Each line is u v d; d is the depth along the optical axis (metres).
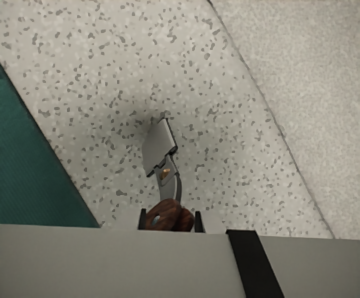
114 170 0.301
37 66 0.281
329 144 0.347
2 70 0.274
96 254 0.089
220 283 0.081
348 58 0.348
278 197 0.343
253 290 0.078
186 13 0.309
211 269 0.086
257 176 0.336
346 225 0.358
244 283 0.080
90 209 0.298
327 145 0.347
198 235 0.100
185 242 0.096
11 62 0.276
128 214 0.181
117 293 0.076
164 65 0.307
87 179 0.296
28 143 0.282
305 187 0.349
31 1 0.277
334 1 0.340
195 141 0.318
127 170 0.304
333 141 0.348
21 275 0.080
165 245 0.094
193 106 0.315
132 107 0.302
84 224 0.297
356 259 0.093
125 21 0.296
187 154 0.317
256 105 0.331
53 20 0.282
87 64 0.291
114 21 0.294
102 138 0.297
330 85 0.344
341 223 0.356
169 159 0.242
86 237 0.096
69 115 0.290
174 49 0.308
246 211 0.335
